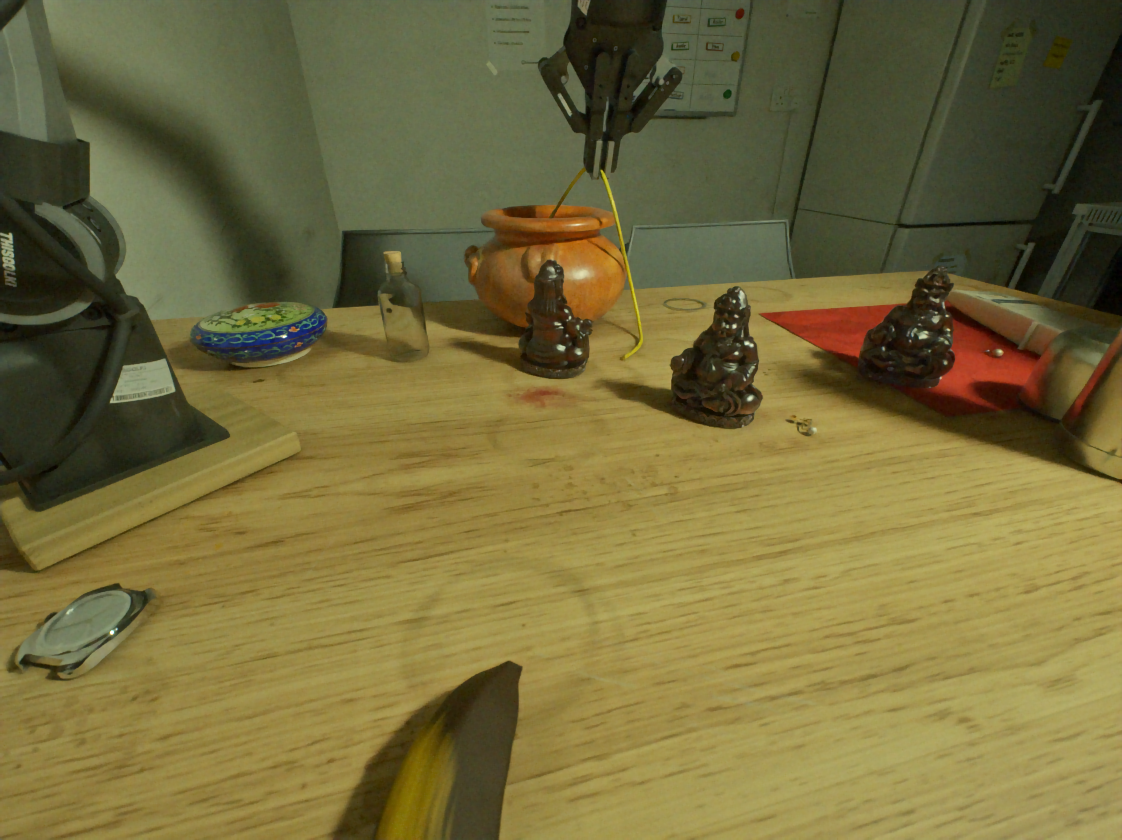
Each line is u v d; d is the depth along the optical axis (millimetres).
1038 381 374
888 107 1719
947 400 400
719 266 955
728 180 2141
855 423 369
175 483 274
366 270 828
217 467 289
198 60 883
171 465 289
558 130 1886
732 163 2108
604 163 466
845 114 1901
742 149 2089
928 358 406
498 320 587
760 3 1838
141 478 277
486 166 1887
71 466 267
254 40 1190
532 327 461
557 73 403
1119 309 2719
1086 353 344
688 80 1900
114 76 641
